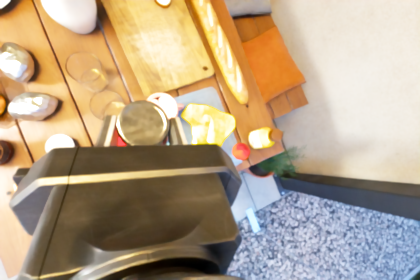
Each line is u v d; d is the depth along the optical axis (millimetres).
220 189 110
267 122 732
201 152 128
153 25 648
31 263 71
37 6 596
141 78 623
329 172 1252
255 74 976
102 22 633
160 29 652
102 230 83
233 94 698
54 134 574
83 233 81
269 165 1149
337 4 862
